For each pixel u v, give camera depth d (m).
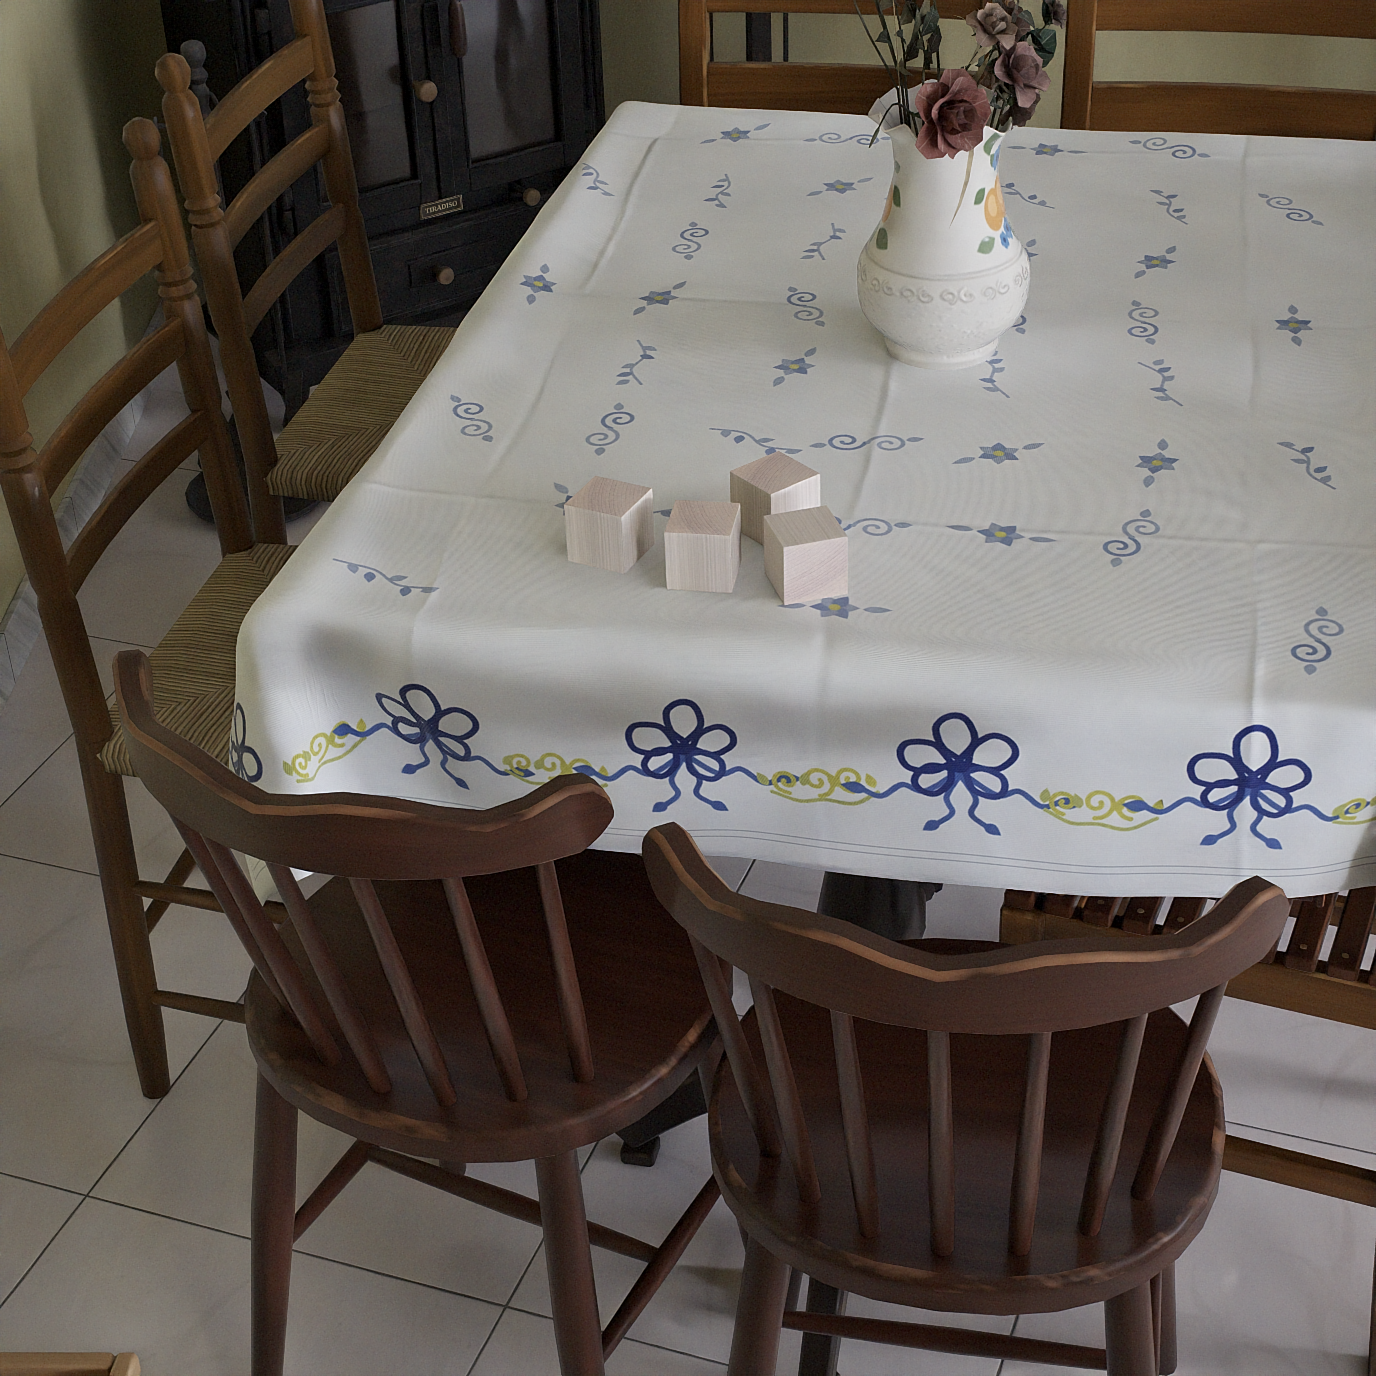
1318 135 2.880
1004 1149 1.813
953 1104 1.854
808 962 1.505
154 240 2.366
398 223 3.687
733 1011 1.678
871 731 1.802
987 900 2.755
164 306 2.419
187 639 2.421
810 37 3.967
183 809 1.689
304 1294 2.301
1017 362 2.200
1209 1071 1.877
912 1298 1.723
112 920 2.397
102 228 3.655
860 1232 1.745
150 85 3.936
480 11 3.584
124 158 3.779
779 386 2.176
